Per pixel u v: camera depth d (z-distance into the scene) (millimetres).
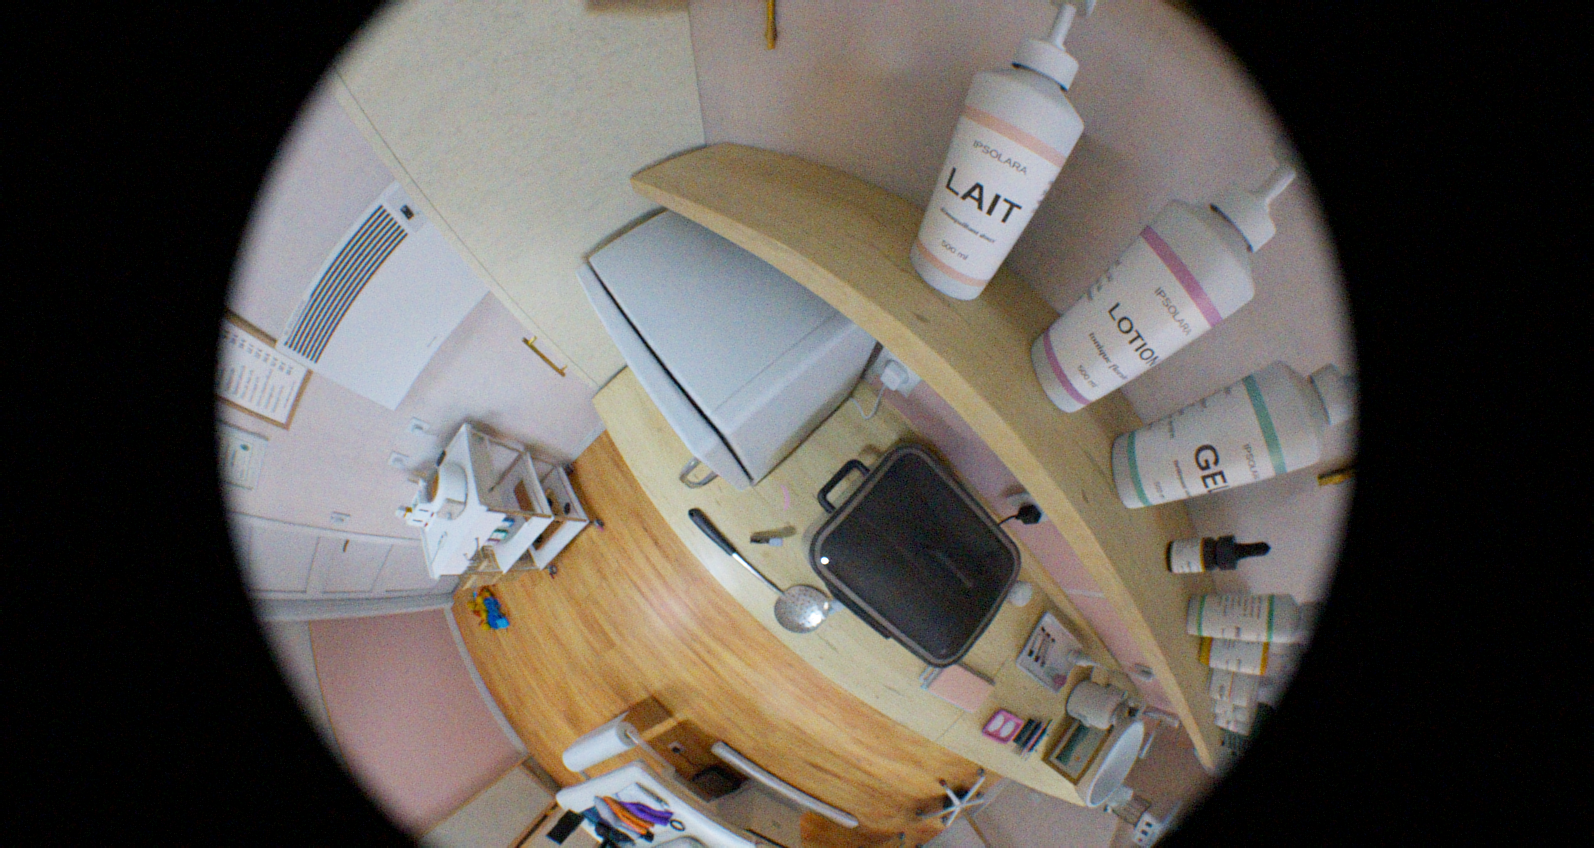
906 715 328
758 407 248
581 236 340
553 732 577
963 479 493
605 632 994
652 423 592
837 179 248
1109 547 96
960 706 314
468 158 105
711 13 118
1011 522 441
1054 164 61
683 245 338
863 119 187
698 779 561
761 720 844
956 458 490
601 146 241
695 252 330
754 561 488
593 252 382
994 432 146
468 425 618
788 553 496
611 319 287
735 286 301
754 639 1062
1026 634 379
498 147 127
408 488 433
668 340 271
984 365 150
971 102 64
